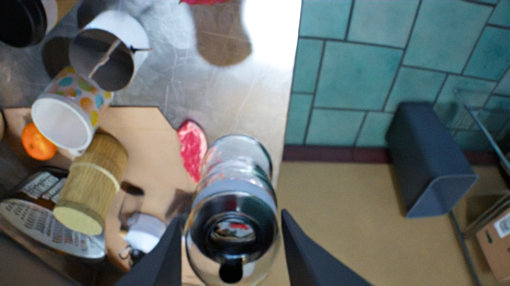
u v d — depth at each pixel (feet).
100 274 3.676
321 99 4.814
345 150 5.554
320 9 3.647
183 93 1.182
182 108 1.243
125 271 3.234
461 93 4.469
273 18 0.930
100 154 1.273
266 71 1.092
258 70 1.090
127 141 1.401
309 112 5.055
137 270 0.340
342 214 4.555
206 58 1.056
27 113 1.266
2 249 1.948
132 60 0.870
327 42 4.019
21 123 1.323
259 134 1.347
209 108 1.239
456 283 3.515
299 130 5.376
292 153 5.478
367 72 4.353
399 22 3.652
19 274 2.114
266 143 1.391
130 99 1.210
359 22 3.733
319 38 3.991
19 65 1.052
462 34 3.621
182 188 1.694
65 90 0.888
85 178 1.164
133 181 1.668
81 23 0.929
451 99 4.596
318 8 3.638
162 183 1.665
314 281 0.313
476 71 4.077
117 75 0.923
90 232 1.201
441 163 3.587
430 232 4.220
